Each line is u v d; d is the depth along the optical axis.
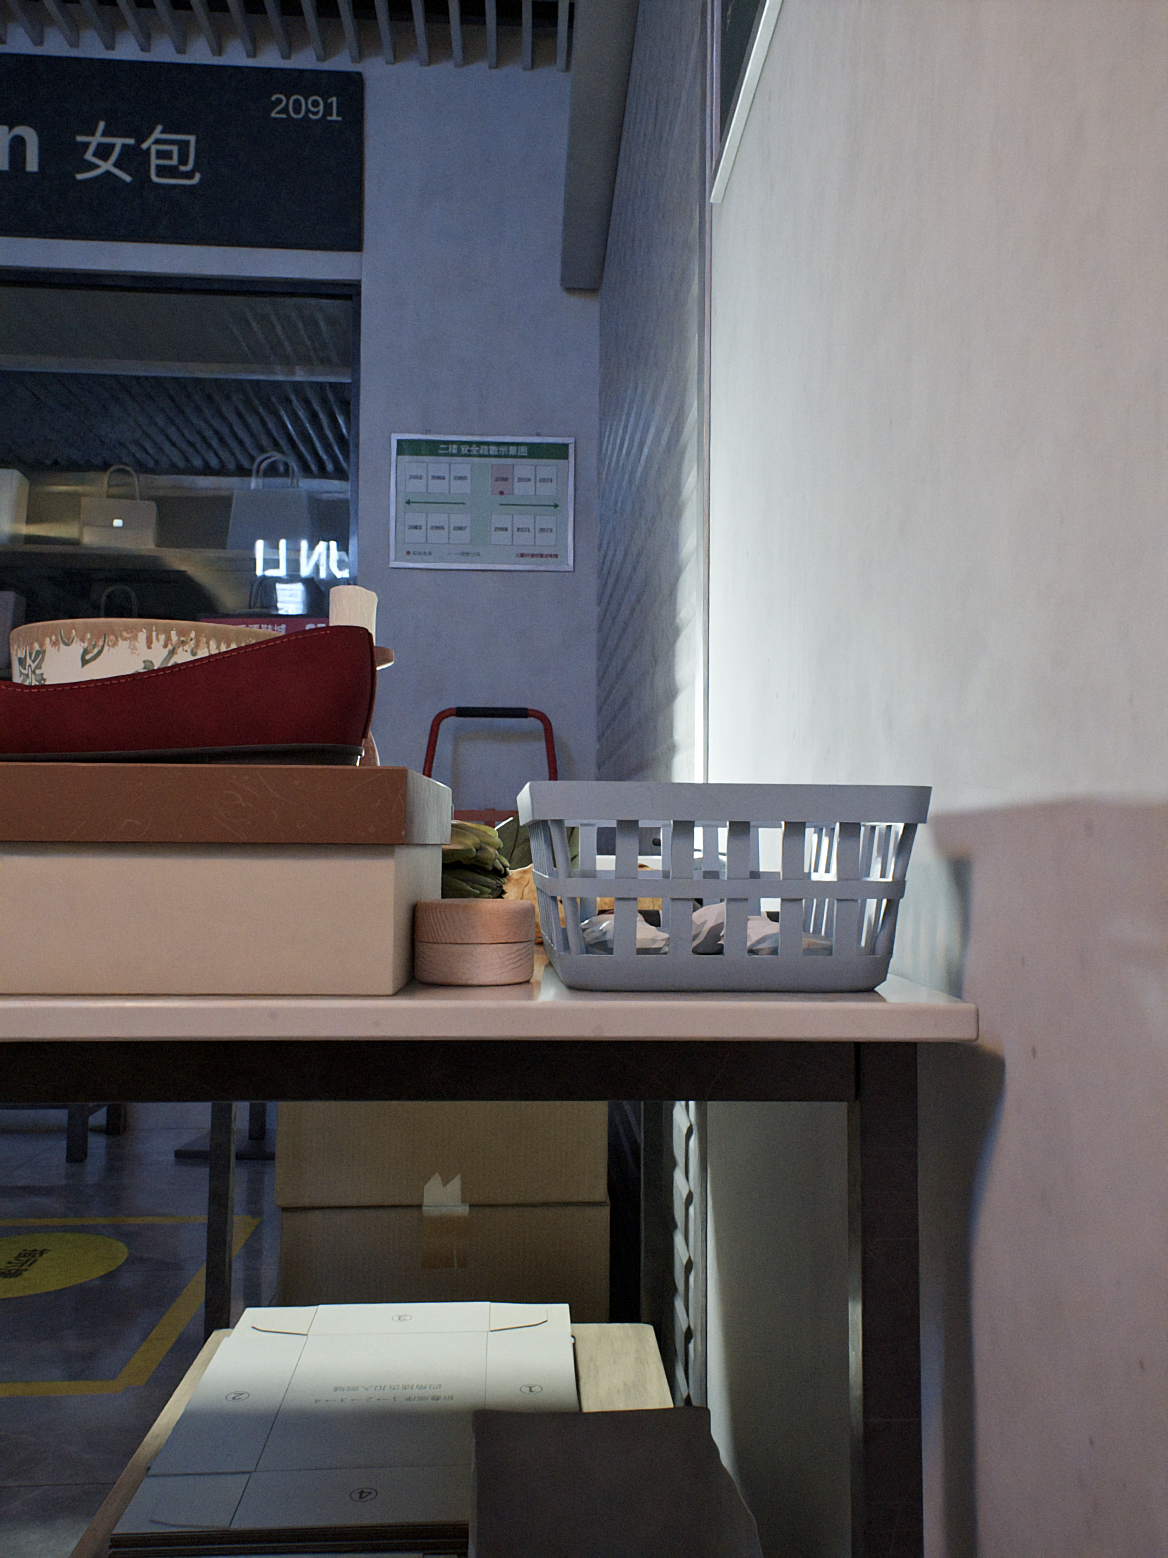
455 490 3.739
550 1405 1.221
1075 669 0.473
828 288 0.876
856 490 0.792
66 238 3.720
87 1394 1.891
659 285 1.976
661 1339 1.521
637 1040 0.520
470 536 3.734
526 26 3.619
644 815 0.539
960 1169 0.592
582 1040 0.546
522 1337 1.386
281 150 3.732
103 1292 2.310
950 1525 0.606
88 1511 1.568
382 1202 1.659
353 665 0.566
